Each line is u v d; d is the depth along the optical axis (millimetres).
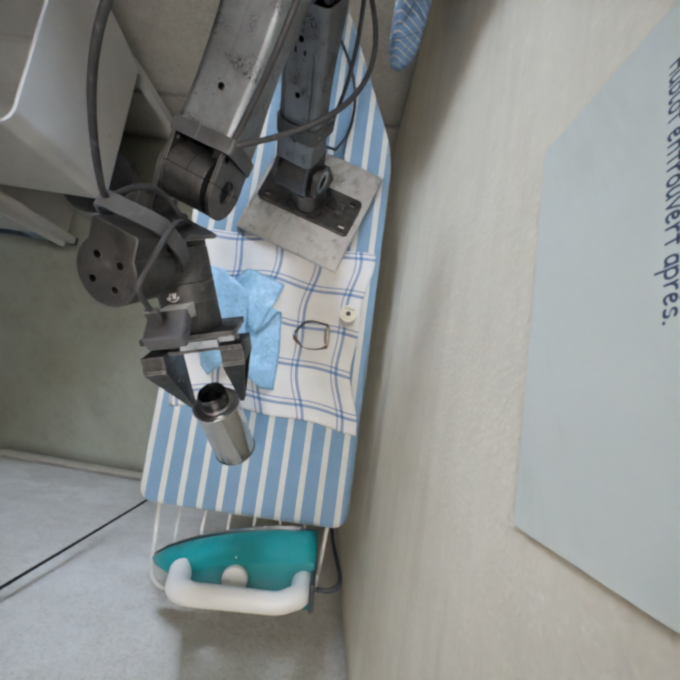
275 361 666
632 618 111
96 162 256
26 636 576
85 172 968
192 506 640
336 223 677
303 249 682
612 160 152
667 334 114
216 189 336
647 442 114
